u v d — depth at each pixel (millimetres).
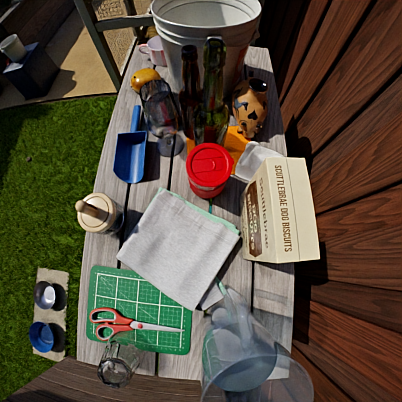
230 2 390
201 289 370
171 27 317
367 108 411
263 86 404
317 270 616
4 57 1518
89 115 1438
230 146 480
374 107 386
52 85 1577
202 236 410
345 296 471
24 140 1403
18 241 1150
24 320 1013
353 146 479
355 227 467
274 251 228
